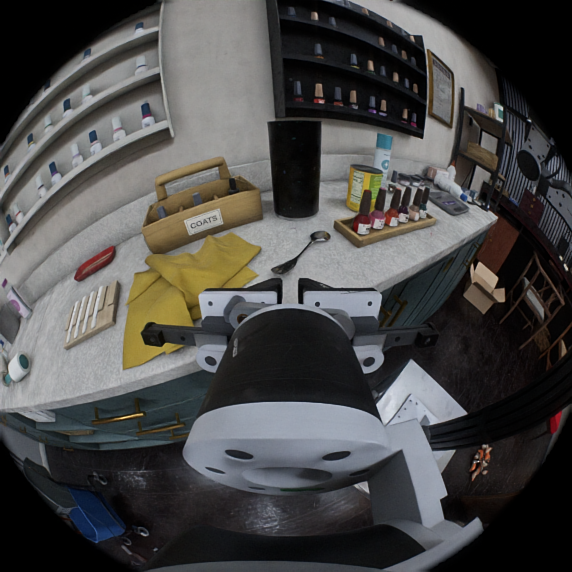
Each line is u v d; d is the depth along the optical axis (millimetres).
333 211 410
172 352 210
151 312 225
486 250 1323
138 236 415
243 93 300
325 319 70
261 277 283
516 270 1090
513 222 872
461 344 1015
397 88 303
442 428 286
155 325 105
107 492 394
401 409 470
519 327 933
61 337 216
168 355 207
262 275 286
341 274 279
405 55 185
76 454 495
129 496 447
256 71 259
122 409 269
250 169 444
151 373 192
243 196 341
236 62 223
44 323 238
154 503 471
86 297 262
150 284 281
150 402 287
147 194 388
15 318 209
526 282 774
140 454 684
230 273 275
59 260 311
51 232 265
